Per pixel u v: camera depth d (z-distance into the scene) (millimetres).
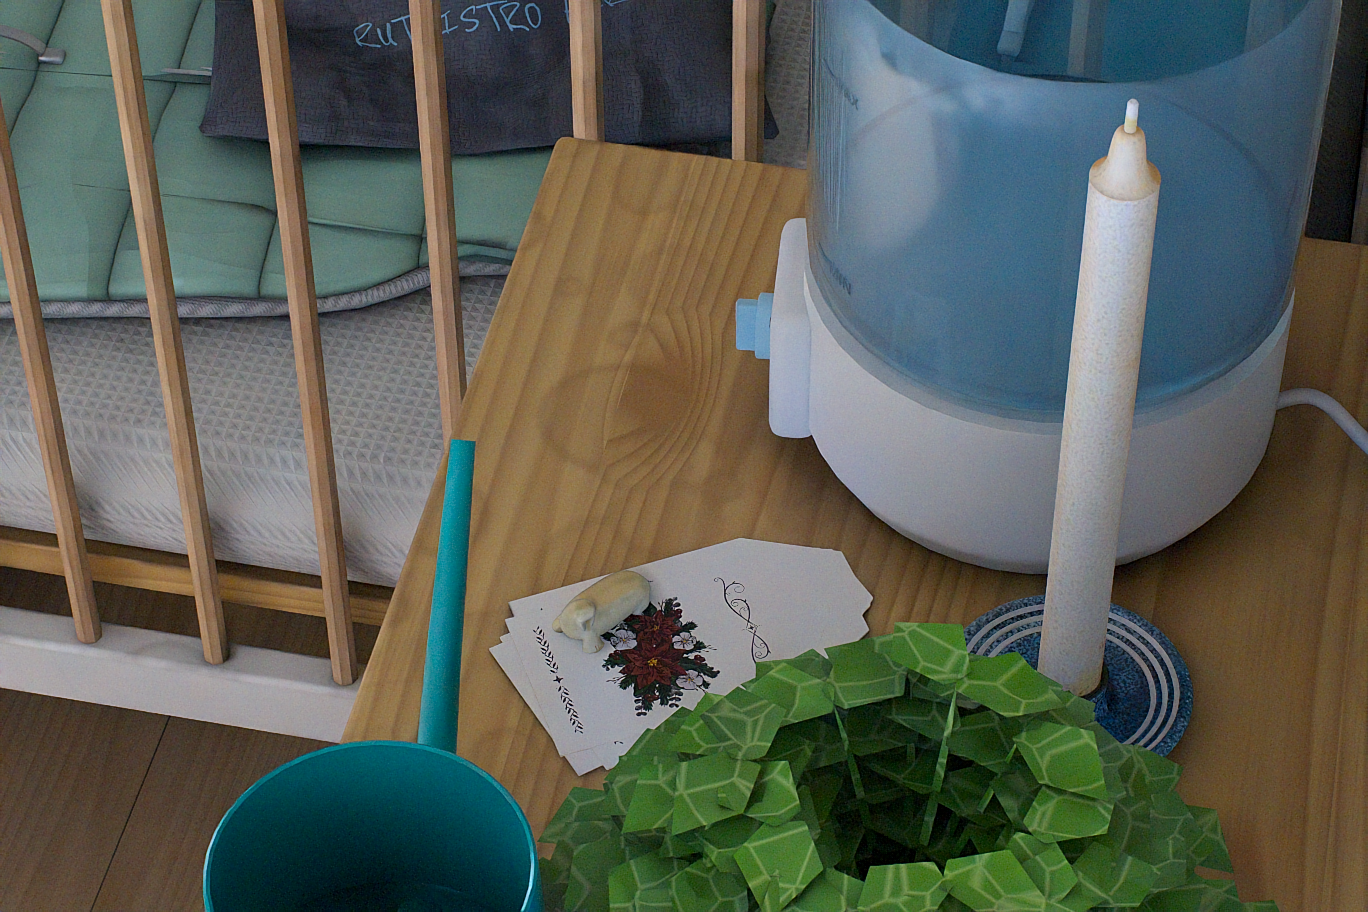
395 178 1873
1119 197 1032
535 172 1873
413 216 1853
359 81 1897
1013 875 972
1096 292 1061
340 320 1847
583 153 1423
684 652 1233
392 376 1816
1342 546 1269
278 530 1785
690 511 1284
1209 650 1235
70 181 1868
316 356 1659
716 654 1232
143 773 2147
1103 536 1139
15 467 1801
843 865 1029
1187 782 1194
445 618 1097
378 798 1061
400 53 1937
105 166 1876
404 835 1075
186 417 1710
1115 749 1037
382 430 1788
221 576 1831
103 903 2078
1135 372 1090
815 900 970
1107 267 1052
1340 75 1988
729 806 986
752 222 1393
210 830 2116
